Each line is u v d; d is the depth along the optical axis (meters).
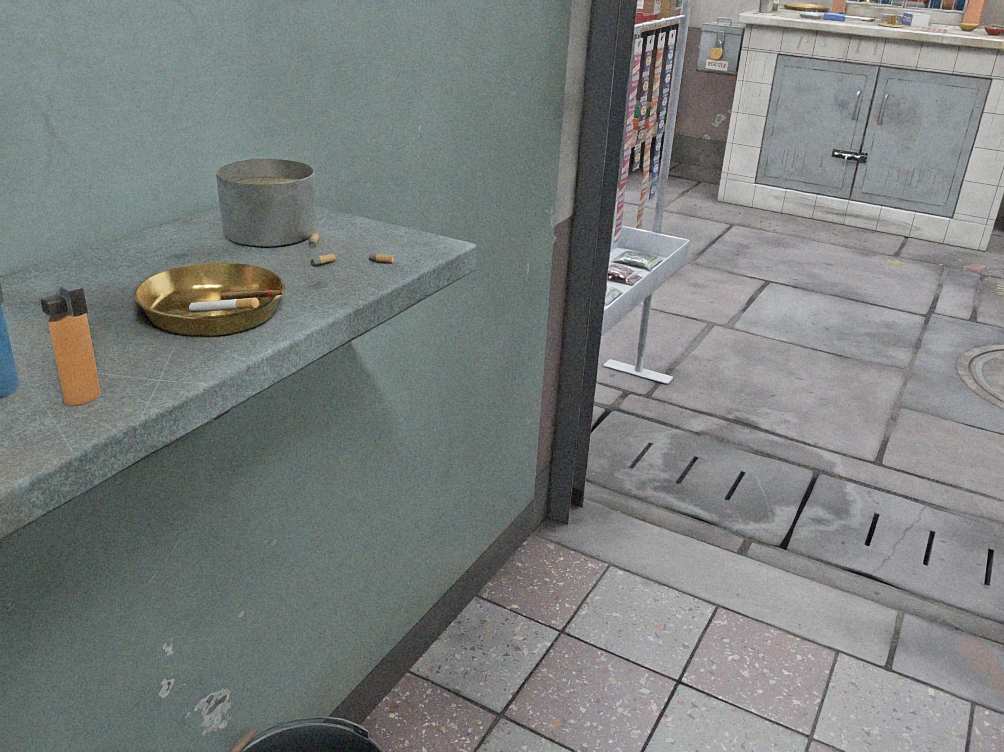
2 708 0.899
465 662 1.742
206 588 1.127
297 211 0.854
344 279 0.795
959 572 2.058
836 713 1.674
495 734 1.595
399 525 1.529
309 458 1.246
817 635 1.854
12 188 0.763
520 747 1.573
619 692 1.694
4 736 0.910
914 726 1.656
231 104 0.951
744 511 2.231
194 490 1.059
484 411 1.705
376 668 1.596
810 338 3.174
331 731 1.263
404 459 1.483
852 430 2.611
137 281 0.769
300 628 1.342
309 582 1.330
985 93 3.877
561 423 2.037
